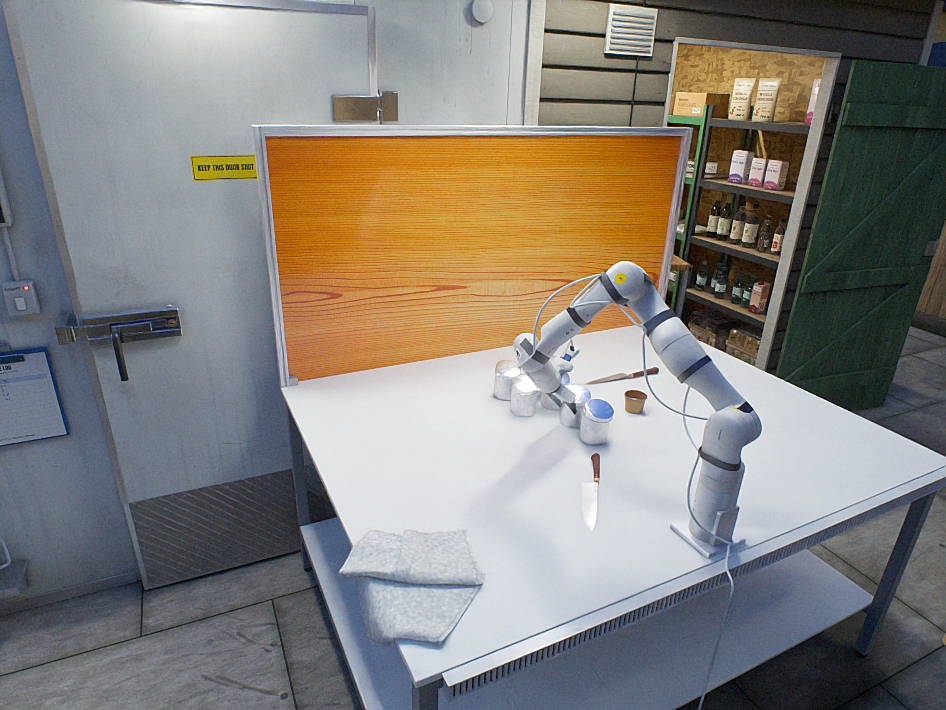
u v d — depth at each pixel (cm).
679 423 196.1
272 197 189.1
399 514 150.1
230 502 230.5
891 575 197.1
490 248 230.6
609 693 171.5
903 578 248.5
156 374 201.4
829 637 219.9
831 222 314.7
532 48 221.5
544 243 240.7
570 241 245.9
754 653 185.1
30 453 201.8
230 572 241.8
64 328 181.2
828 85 293.2
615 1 230.3
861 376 368.5
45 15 155.1
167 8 165.6
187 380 206.5
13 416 193.4
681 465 173.7
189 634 213.6
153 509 218.5
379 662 178.9
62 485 210.2
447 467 169.5
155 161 178.3
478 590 127.9
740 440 128.7
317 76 188.2
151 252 187.0
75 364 197.5
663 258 271.3
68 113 165.0
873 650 214.9
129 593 229.8
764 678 203.6
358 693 172.1
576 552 139.4
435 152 207.0
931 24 304.4
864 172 308.6
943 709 193.8
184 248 190.6
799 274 335.3
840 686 201.2
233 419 218.8
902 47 303.2
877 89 291.0
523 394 192.9
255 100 183.4
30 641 208.1
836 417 202.7
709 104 400.1
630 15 232.4
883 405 392.8
